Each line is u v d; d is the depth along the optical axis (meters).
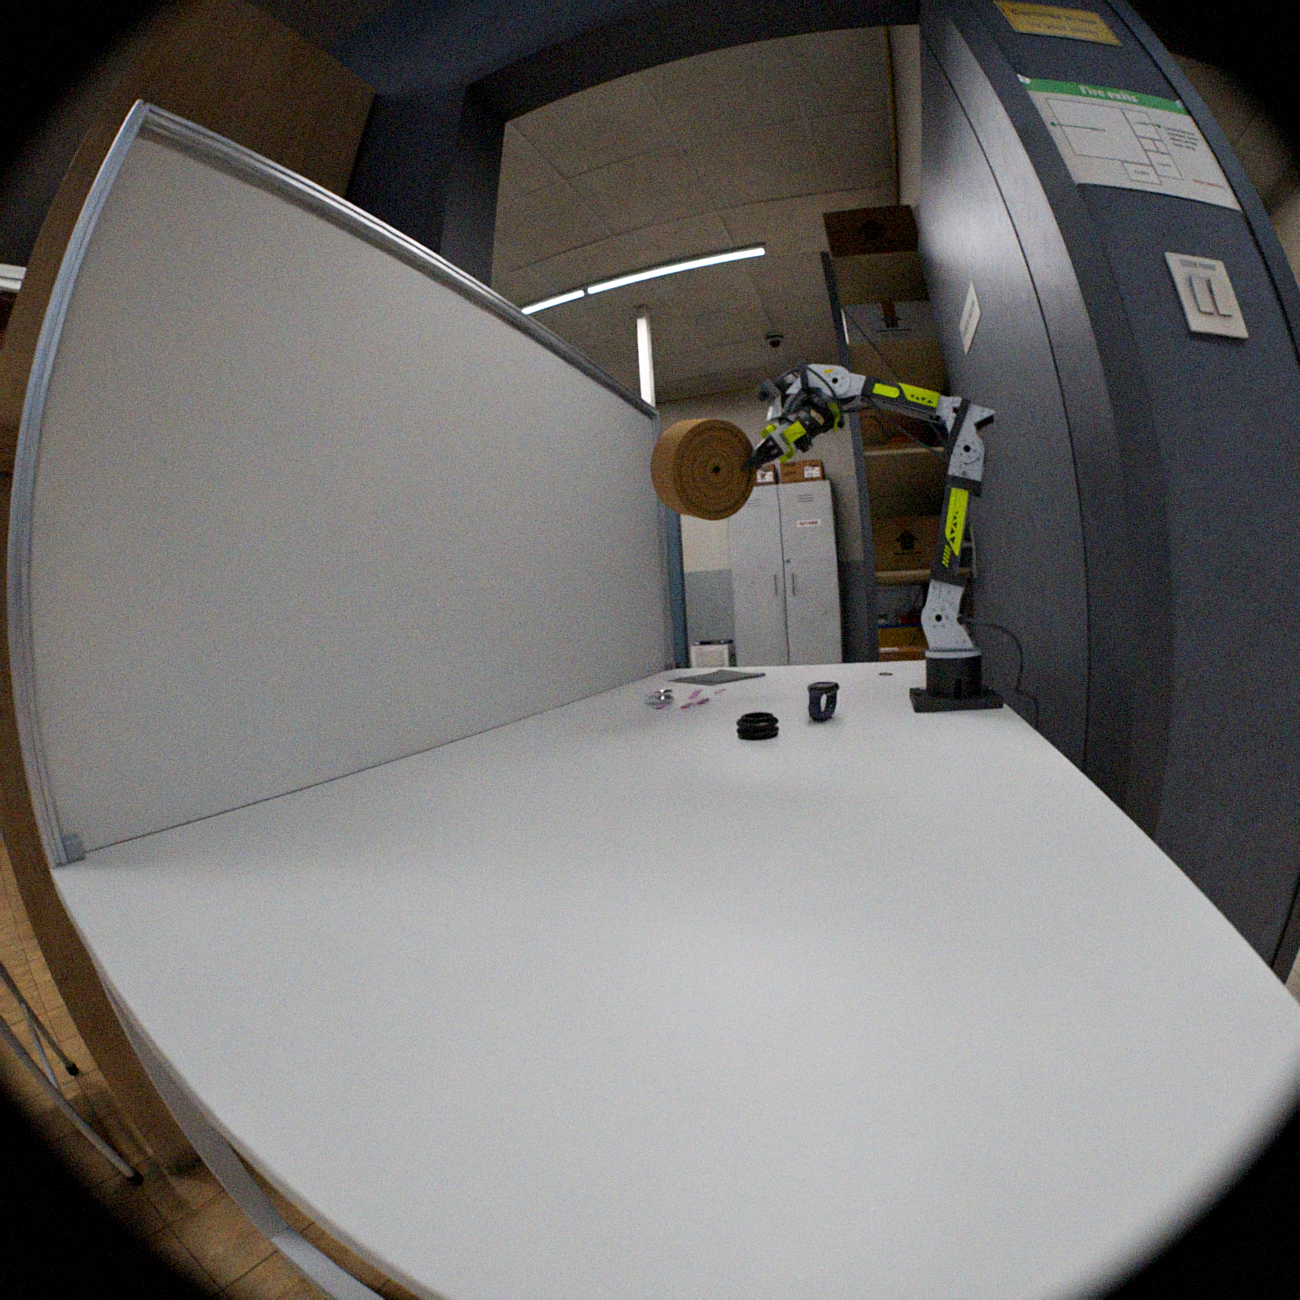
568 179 2.204
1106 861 0.263
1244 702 0.434
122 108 0.348
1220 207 0.360
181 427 0.405
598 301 3.549
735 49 1.385
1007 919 0.239
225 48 0.472
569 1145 0.135
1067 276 0.504
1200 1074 0.088
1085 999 0.158
